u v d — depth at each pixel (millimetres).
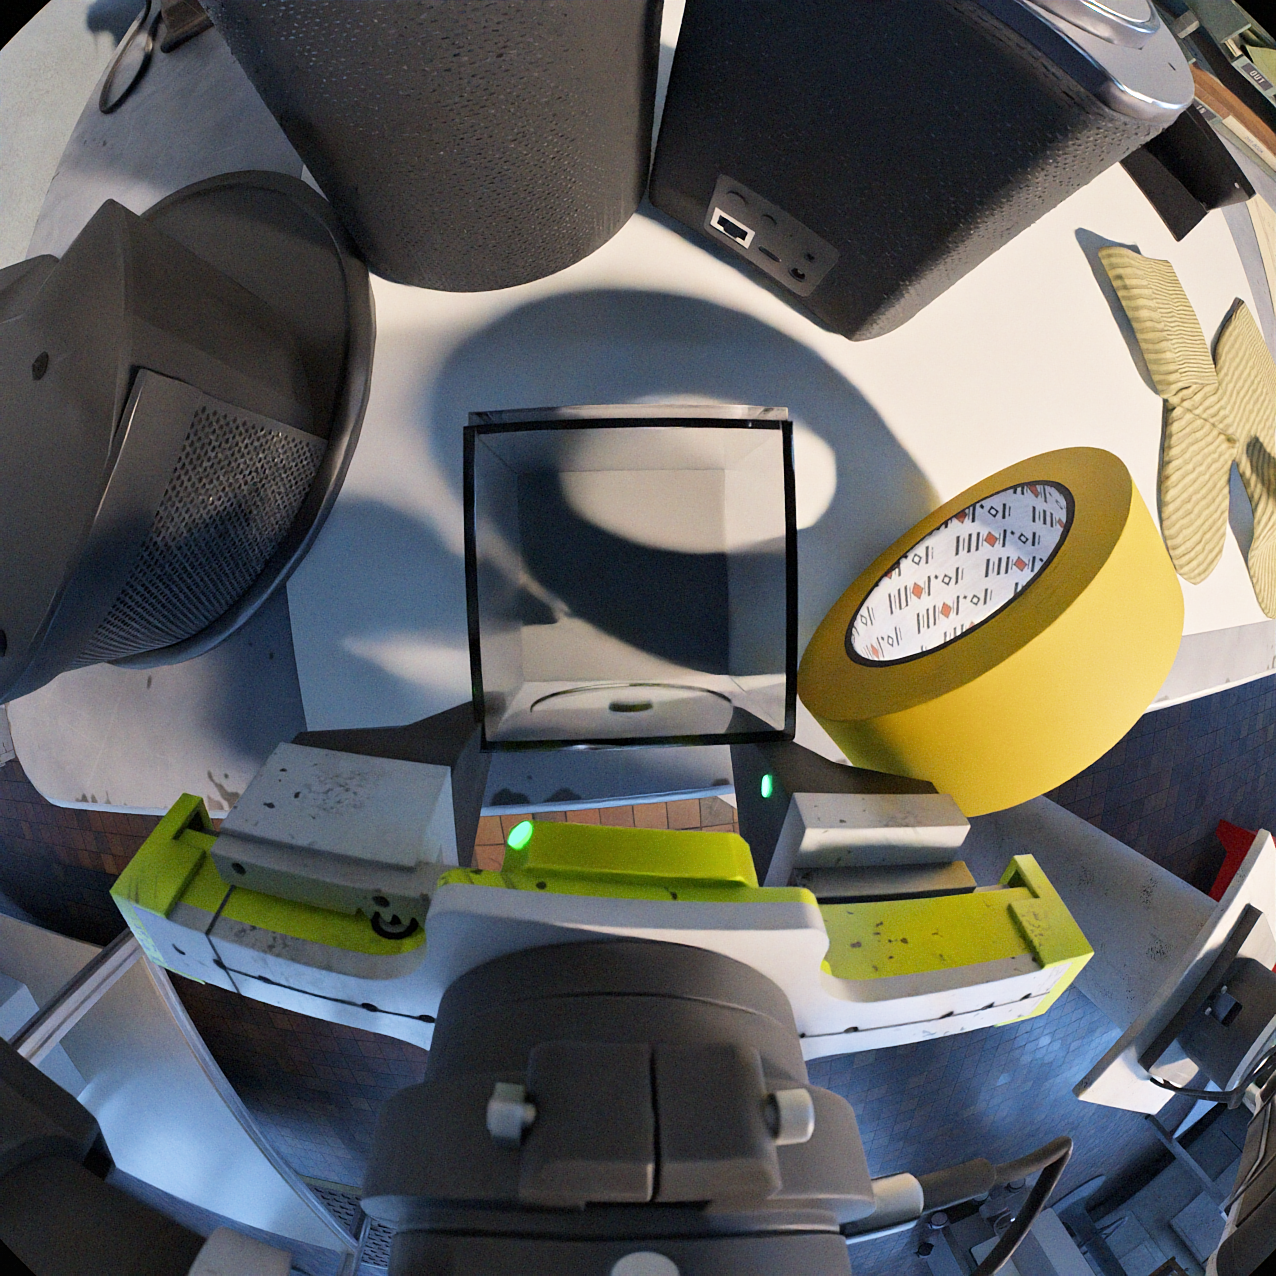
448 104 90
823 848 110
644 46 99
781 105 104
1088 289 207
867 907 103
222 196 172
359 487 204
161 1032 783
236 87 165
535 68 87
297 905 86
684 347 205
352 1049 1056
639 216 196
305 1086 1071
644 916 73
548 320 200
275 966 77
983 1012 90
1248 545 233
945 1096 1190
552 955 70
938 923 99
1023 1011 92
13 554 89
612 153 138
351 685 214
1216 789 1124
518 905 72
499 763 223
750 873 83
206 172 174
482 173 120
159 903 75
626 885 78
